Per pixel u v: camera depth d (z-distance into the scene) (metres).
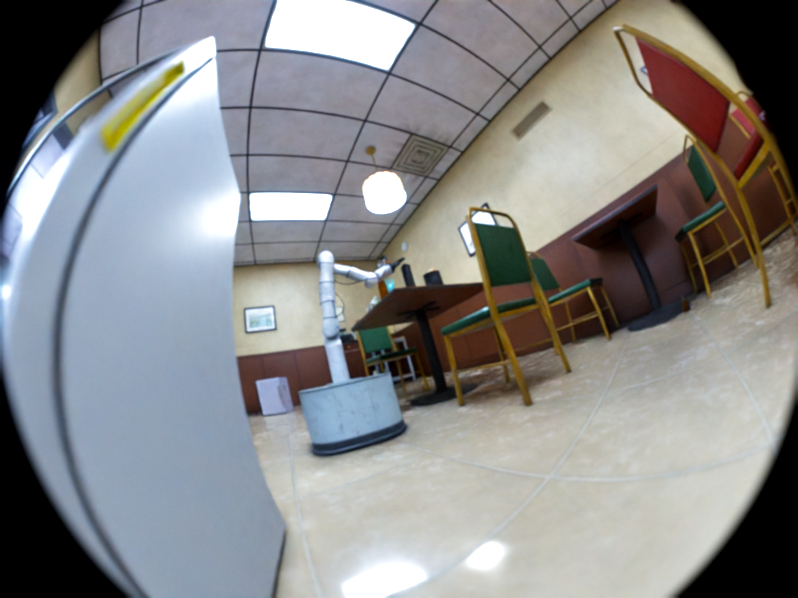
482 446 0.584
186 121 0.168
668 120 0.600
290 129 1.822
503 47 1.246
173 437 0.128
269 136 1.795
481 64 1.478
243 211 2.641
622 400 0.420
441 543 0.227
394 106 1.916
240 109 1.353
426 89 1.763
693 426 0.136
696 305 0.582
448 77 1.636
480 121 2.266
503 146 2.220
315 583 0.140
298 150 2.118
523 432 0.569
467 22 1.002
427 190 3.451
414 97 1.844
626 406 0.379
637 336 0.868
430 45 1.259
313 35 0.956
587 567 0.071
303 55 1.110
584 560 0.084
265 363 3.453
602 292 1.557
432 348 1.744
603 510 0.147
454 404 1.261
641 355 0.611
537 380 1.103
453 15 0.935
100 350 0.065
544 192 1.931
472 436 0.692
